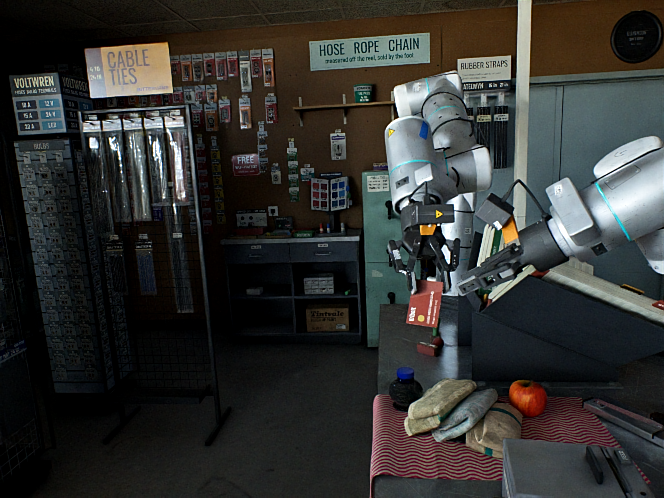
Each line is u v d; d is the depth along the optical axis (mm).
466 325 1315
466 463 827
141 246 2697
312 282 4026
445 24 3879
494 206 747
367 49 3972
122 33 4063
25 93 2743
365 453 2547
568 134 4047
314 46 4011
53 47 4242
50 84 2718
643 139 754
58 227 2851
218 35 4078
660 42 3710
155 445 2711
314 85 4074
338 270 4340
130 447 2703
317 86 4073
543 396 941
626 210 662
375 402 1054
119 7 3406
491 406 937
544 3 3759
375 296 3841
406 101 1328
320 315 4055
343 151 4138
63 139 2751
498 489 761
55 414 3113
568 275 908
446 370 1190
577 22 3778
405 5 3662
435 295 871
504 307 1024
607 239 686
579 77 3842
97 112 2581
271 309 4477
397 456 853
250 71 4106
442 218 825
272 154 4221
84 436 2838
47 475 2487
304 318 4438
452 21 3870
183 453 2623
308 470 2429
